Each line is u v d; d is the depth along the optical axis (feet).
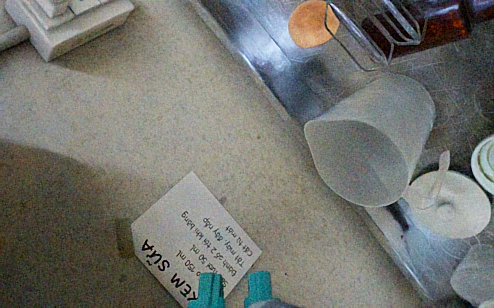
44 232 1.364
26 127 1.444
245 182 1.871
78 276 1.376
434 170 1.934
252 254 1.749
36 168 1.418
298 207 1.985
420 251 2.153
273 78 1.990
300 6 1.811
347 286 1.984
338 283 1.961
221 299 0.672
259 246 1.799
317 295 1.874
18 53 1.511
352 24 1.304
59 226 1.397
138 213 1.564
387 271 2.163
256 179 1.909
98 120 1.600
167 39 1.904
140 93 1.738
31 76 1.512
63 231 1.399
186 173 1.729
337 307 1.911
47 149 1.460
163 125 1.746
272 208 1.902
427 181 1.976
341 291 1.955
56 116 1.516
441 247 2.179
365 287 2.044
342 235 2.076
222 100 1.956
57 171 1.454
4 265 1.264
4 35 1.450
